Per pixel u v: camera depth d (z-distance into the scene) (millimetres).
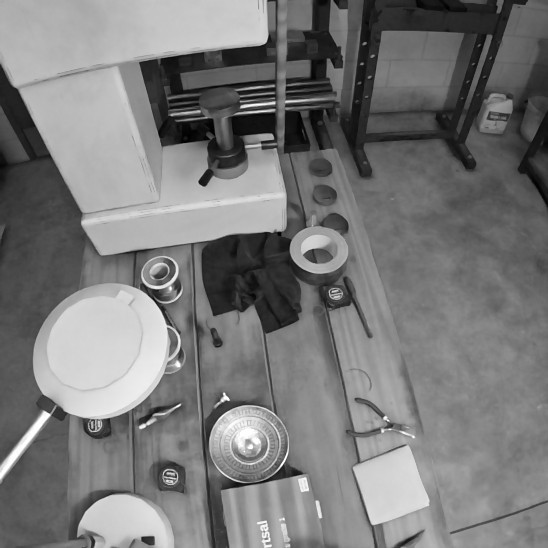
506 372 1682
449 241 2057
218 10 537
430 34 2142
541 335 1765
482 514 1383
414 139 2394
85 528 633
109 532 631
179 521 666
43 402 389
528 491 1411
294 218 1012
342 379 803
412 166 2346
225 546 644
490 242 2050
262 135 983
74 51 547
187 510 677
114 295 462
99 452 730
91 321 441
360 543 640
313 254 965
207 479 714
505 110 2351
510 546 1306
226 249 953
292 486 653
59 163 733
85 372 410
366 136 2355
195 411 773
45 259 2062
